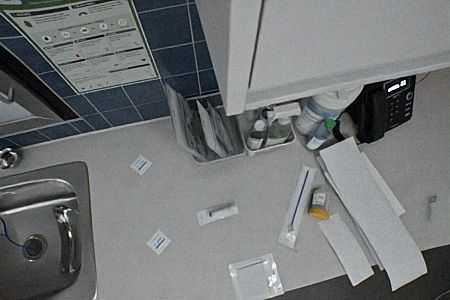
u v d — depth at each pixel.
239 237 0.725
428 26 0.190
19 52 0.490
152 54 0.583
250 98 0.243
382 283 1.472
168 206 0.754
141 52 0.568
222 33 0.174
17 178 0.780
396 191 0.768
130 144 0.821
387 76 0.254
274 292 0.679
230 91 0.209
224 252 0.712
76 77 0.590
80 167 0.793
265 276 0.688
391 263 0.677
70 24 0.461
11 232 0.901
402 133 0.832
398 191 0.768
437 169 0.791
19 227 0.907
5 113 0.709
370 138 0.770
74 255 0.875
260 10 0.148
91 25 0.474
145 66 0.611
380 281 1.476
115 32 0.503
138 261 0.705
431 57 0.259
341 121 0.847
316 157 0.796
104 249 0.715
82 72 0.580
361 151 0.811
